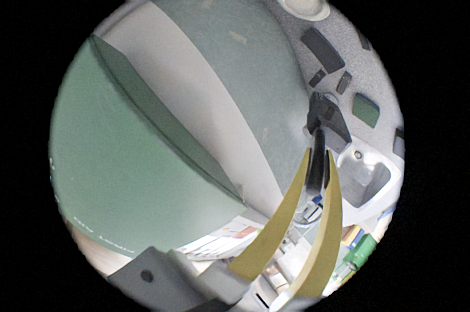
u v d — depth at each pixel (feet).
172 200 0.356
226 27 0.495
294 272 4.072
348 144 0.238
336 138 0.261
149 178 0.287
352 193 1.199
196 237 0.548
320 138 0.269
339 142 0.259
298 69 0.875
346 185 1.408
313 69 0.736
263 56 0.703
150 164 0.273
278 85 0.878
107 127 0.176
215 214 0.488
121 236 0.326
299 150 1.476
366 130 0.498
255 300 1.949
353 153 1.180
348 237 2.825
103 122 0.165
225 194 0.447
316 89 0.896
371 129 0.421
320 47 0.411
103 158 0.194
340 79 0.525
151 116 0.294
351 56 0.238
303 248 5.487
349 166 1.398
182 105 0.676
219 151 0.941
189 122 0.745
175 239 0.489
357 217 0.876
